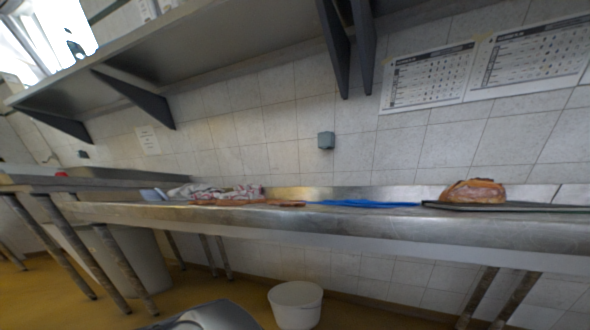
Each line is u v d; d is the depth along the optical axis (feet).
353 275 4.146
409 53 2.264
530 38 1.904
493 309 3.359
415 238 1.084
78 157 5.922
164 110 3.779
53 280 5.572
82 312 4.084
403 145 2.711
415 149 2.682
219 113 3.510
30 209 7.196
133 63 2.887
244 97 3.208
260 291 5.002
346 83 2.531
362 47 2.034
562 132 2.119
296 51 2.529
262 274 5.305
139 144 4.661
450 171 2.654
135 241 4.100
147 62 2.863
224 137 3.708
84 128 5.094
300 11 2.053
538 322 3.182
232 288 5.153
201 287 5.200
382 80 2.466
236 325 1.505
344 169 3.164
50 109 4.490
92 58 2.715
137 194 5.696
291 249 4.456
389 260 3.654
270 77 2.923
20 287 5.150
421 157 2.701
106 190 3.283
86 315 3.984
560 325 3.078
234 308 1.744
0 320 3.815
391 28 2.169
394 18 2.075
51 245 3.803
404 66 2.326
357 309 4.239
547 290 2.909
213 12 2.069
